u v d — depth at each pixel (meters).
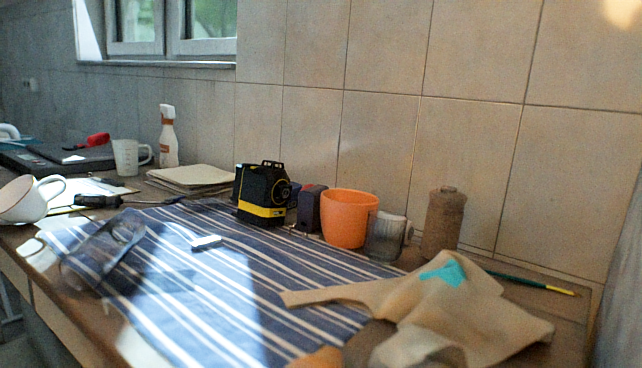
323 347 0.423
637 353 0.287
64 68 1.950
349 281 0.633
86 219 0.815
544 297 0.624
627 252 0.491
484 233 0.777
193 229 0.800
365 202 0.815
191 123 1.335
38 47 2.132
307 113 1.009
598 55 0.615
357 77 0.899
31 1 2.089
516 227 0.737
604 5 0.599
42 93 2.208
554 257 0.704
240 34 1.114
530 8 0.662
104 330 0.467
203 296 0.558
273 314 0.527
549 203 0.695
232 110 1.190
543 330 0.460
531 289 0.648
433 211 0.691
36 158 1.195
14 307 1.918
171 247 0.710
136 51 1.725
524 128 0.700
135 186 1.082
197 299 0.549
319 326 0.507
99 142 1.405
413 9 0.790
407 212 0.877
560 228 0.690
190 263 0.654
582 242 0.672
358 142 0.927
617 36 0.596
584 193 0.658
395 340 0.426
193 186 1.008
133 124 1.592
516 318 0.468
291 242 0.773
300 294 0.574
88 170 1.193
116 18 1.848
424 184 0.840
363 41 0.873
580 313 0.582
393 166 0.880
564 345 0.502
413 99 0.823
